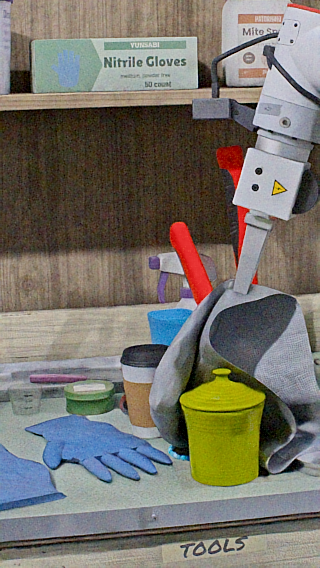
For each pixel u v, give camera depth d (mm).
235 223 1542
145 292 1660
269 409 1229
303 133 1178
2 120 1577
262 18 1522
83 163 1613
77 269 1631
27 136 1589
